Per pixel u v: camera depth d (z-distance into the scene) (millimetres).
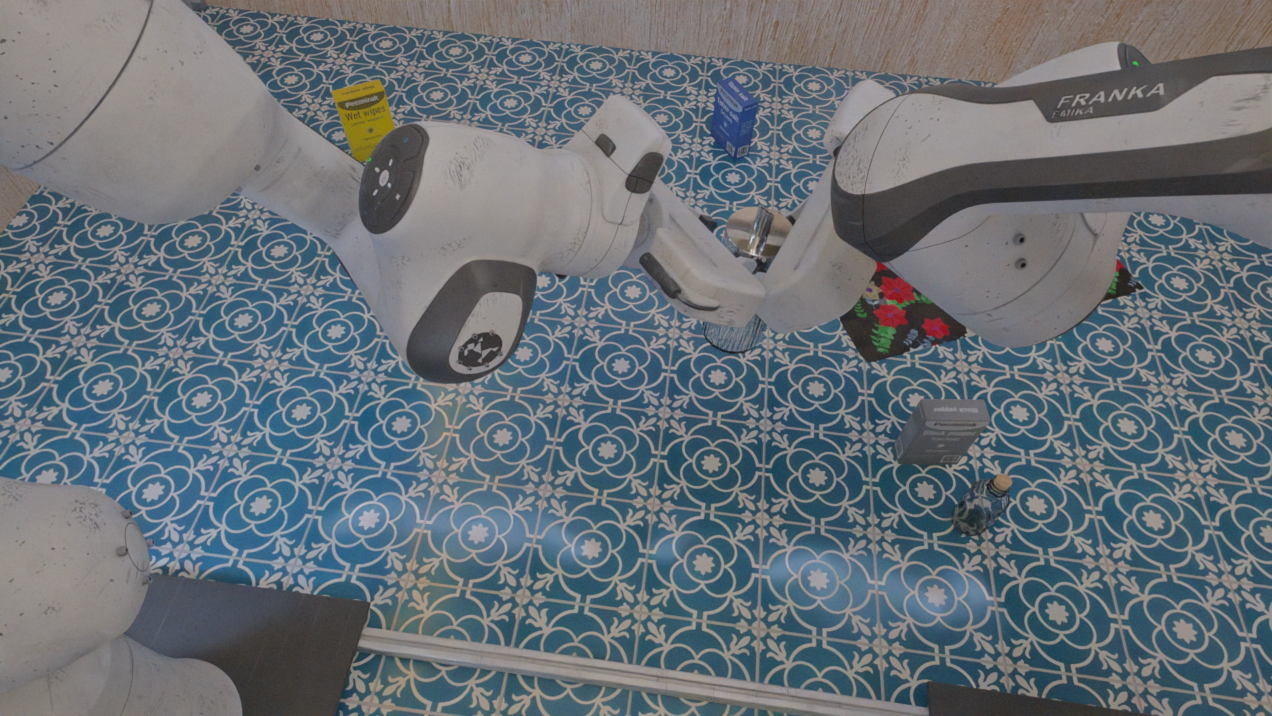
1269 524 906
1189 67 330
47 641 443
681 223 635
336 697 755
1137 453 955
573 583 849
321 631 790
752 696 768
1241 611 848
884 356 1027
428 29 1425
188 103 366
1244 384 1016
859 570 864
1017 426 973
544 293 1080
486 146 497
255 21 1426
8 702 524
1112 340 1052
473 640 813
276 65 1355
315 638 786
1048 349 1041
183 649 778
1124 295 1095
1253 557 883
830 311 599
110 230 1129
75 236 1121
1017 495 920
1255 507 918
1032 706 764
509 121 1285
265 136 421
